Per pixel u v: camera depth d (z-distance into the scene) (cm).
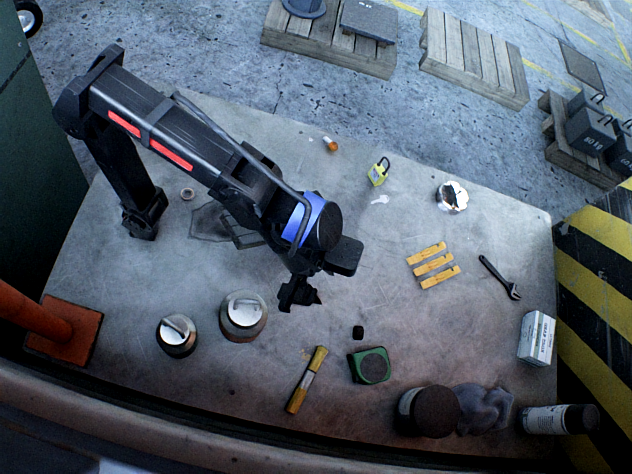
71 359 64.6
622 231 92.4
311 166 95.4
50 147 89.2
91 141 50.2
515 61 258.6
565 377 98.2
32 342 63.5
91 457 18.0
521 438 81.5
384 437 74.8
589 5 370.8
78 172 109.2
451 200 98.8
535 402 86.0
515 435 81.4
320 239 48.0
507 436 80.9
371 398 77.4
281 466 25.7
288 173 93.0
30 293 96.6
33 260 94.9
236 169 47.4
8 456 12.7
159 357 70.3
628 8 470.6
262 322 68.9
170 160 46.2
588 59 331.9
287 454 26.5
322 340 79.7
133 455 21.0
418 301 88.6
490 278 96.3
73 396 24.2
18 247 85.8
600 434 79.8
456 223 100.1
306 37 209.7
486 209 104.9
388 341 83.1
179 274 77.5
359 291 86.0
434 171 105.1
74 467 15.2
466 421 78.3
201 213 83.7
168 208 82.2
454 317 89.4
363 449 132.0
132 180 59.4
